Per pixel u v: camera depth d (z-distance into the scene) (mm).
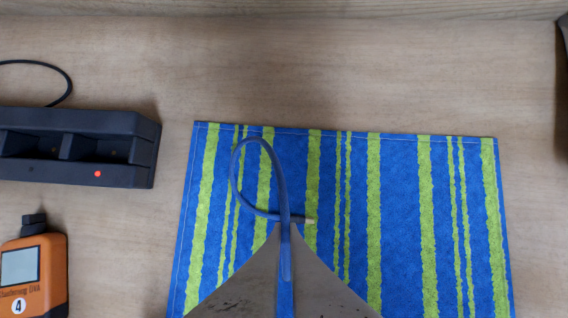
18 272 263
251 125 305
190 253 277
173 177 299
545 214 263
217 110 312
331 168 284
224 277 270
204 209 285
